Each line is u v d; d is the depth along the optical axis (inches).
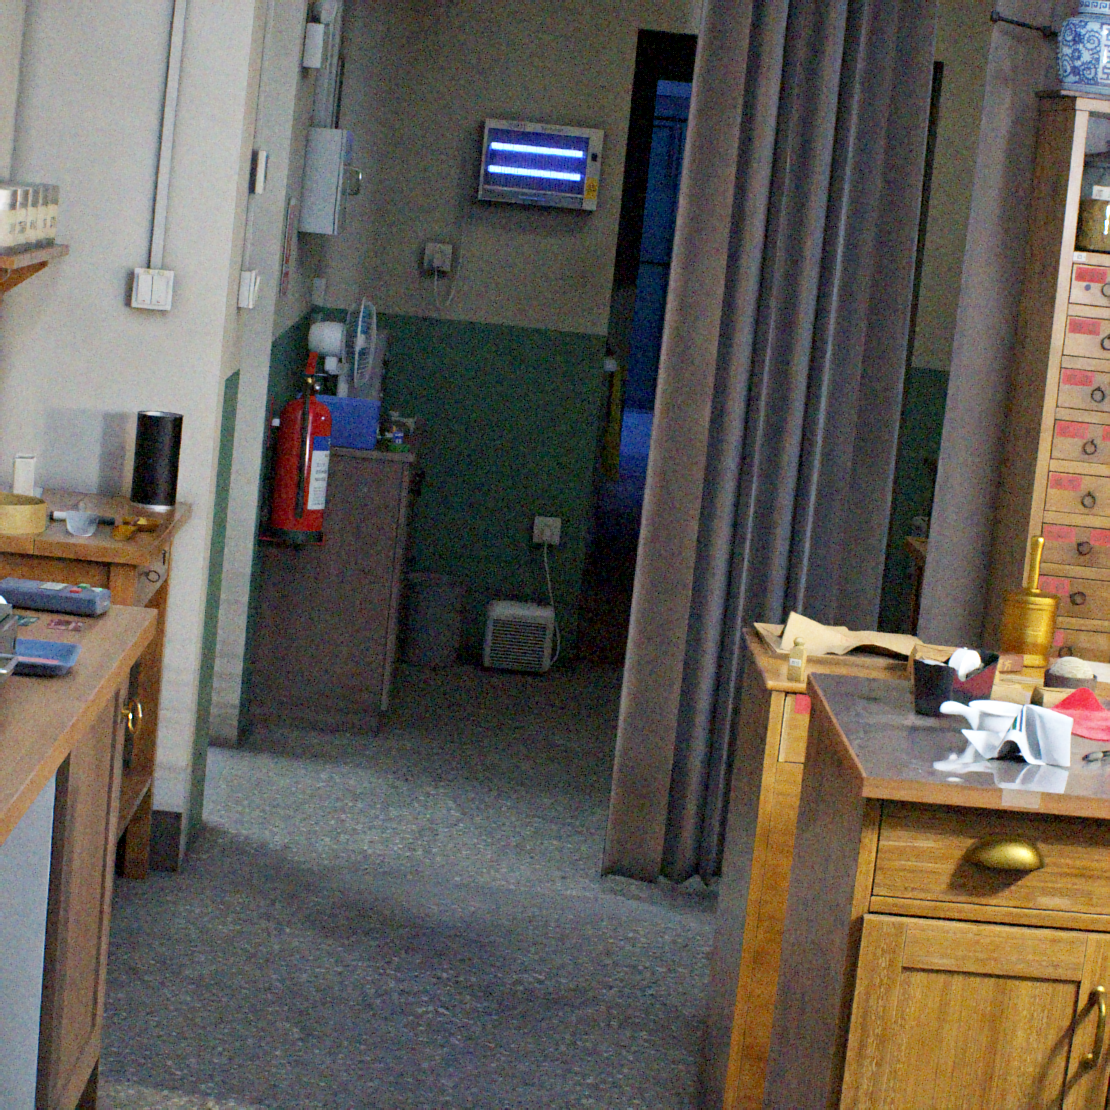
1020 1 254.75
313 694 330.04
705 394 265.44
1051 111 247.73
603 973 243.46
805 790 169.93
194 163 253.24
